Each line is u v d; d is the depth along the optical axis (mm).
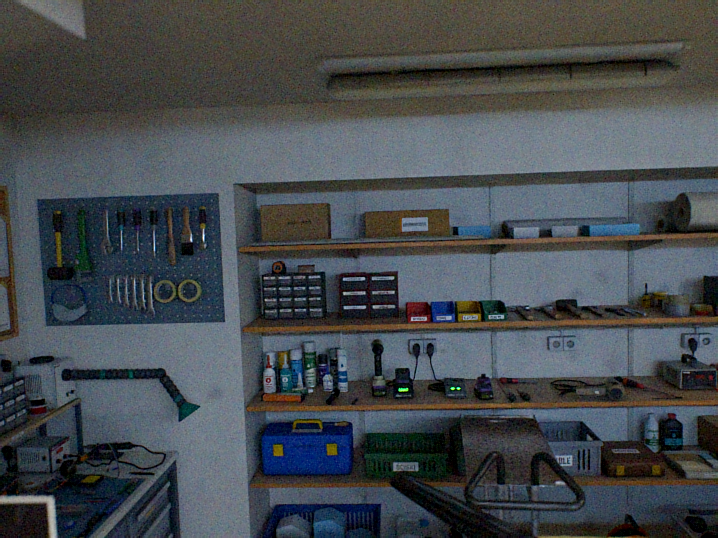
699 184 3193
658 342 3271
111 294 2924
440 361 3346
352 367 3377
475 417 2907
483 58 2024
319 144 2822
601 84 2219
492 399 2938
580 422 3199
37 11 1148
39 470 2727
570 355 3303
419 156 2801
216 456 2972
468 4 1589
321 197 3311
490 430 2722
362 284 3057
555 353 3307
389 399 2992
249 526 2991
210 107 2837
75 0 1285
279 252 3348
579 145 2757
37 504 1236
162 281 2866
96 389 2979
